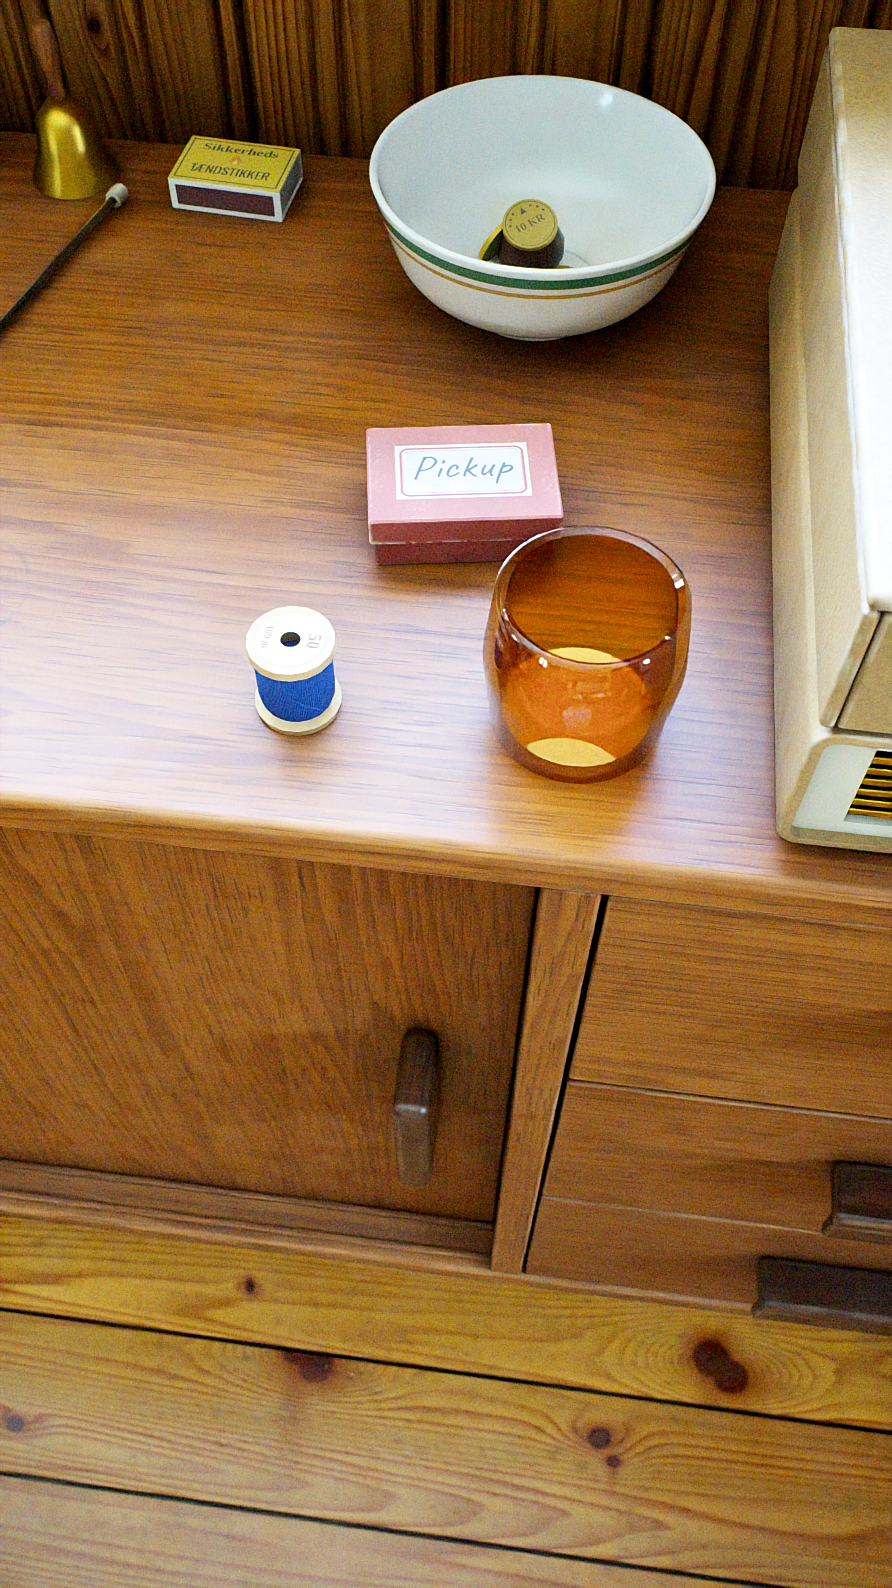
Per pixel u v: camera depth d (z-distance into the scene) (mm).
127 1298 1056
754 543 499
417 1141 625
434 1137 675
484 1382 1022
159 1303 1053
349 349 561
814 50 593
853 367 374
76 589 485
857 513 349
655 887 425
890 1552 959
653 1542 962
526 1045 547
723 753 445
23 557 494
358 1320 1047
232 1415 1008
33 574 489
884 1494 980
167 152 643
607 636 473
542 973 491
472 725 451
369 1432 1002
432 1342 1038
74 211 616
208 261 595
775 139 628
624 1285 843
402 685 461
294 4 605
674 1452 995
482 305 517
